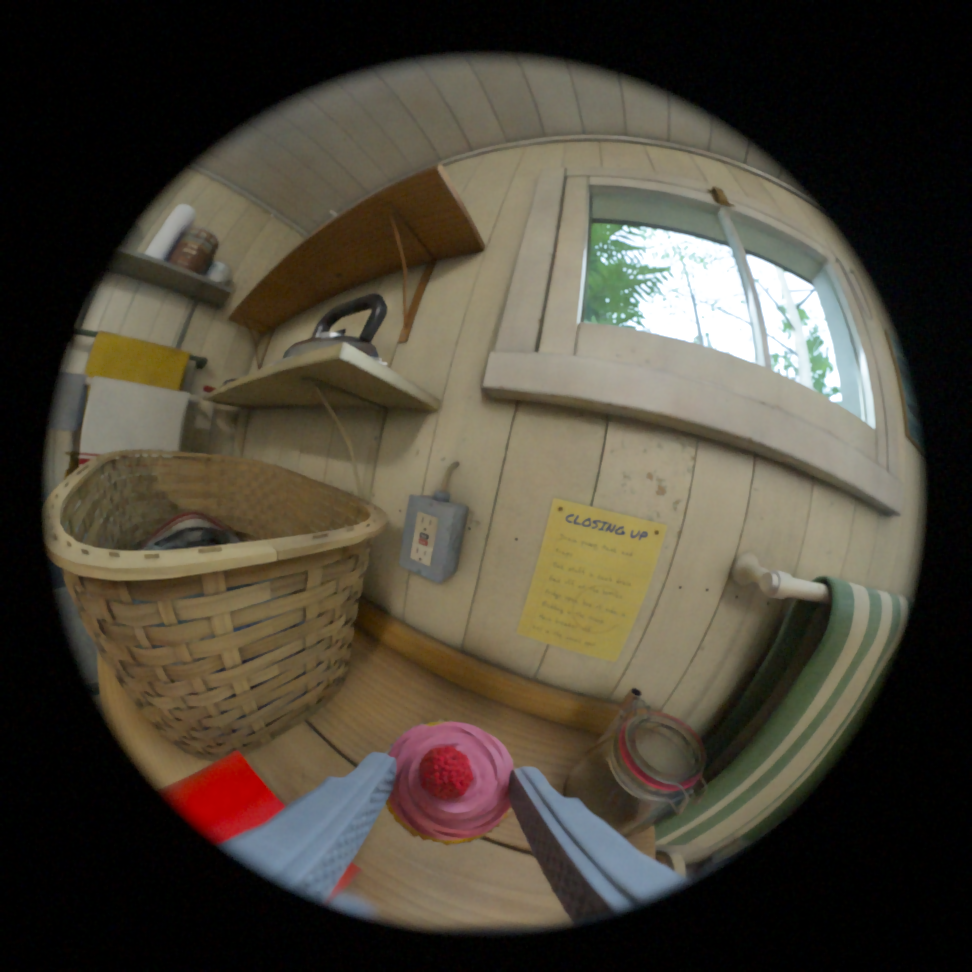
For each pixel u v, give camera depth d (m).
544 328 0.285
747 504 0.213
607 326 0.256
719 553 0.226
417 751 0.067
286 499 0.448
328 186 0.415
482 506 0.340
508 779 0.066
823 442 0.133
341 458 0.449
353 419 0.438
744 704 0.160
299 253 0.313
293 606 0.162
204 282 0.332
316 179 0.362
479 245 0.323
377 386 0.274
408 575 0.388
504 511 0.329
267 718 0.136
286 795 0.086
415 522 0.323
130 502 0.185
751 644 0.193
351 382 0.267
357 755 0.170
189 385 0.515
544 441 0.310
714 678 0.211
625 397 0.239
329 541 0.175
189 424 0.560
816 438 0.139
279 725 0.148
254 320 0.571
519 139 0.277
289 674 0.164
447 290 0.366
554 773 0.187
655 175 0.181
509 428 0.327
